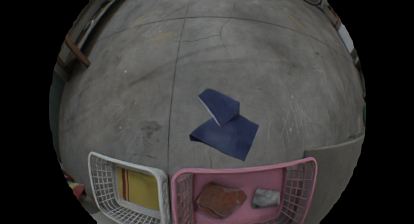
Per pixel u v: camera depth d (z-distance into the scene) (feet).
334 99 2.339
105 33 3.153
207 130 2.162
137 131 2.241
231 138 2.164
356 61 2.395
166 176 1.940
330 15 3.501
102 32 3.211
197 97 2.391
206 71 2.527
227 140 2.164
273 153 2.096
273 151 2.105
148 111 2.339
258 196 1.772
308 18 3.300
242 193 1.716
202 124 2.194
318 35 3.007
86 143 2.147
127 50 2.780
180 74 2.522
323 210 0.786
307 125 2.201
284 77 2.486
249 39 2.757
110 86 2.516
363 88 2.444
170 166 2.078
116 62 2.697
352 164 0.595
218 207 1.566
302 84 2.444
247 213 1.786
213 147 2.154
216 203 1.632
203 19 2.970
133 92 2.451
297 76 2.497
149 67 2.594
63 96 2.566
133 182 1.920
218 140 2.167
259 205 1.651
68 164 1.891
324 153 1.428
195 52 2.658
